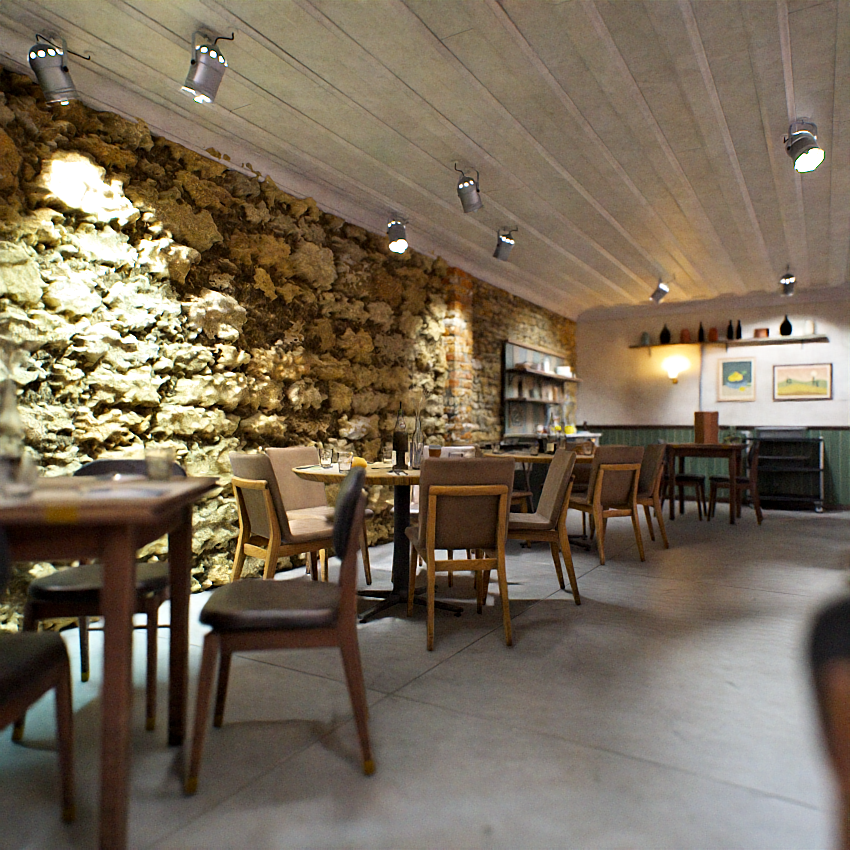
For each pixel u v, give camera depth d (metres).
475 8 2.718
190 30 2.930
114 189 3.380
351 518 1.888
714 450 6.824
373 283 5.289
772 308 8.437
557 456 3.942
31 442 3.060
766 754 2.013
